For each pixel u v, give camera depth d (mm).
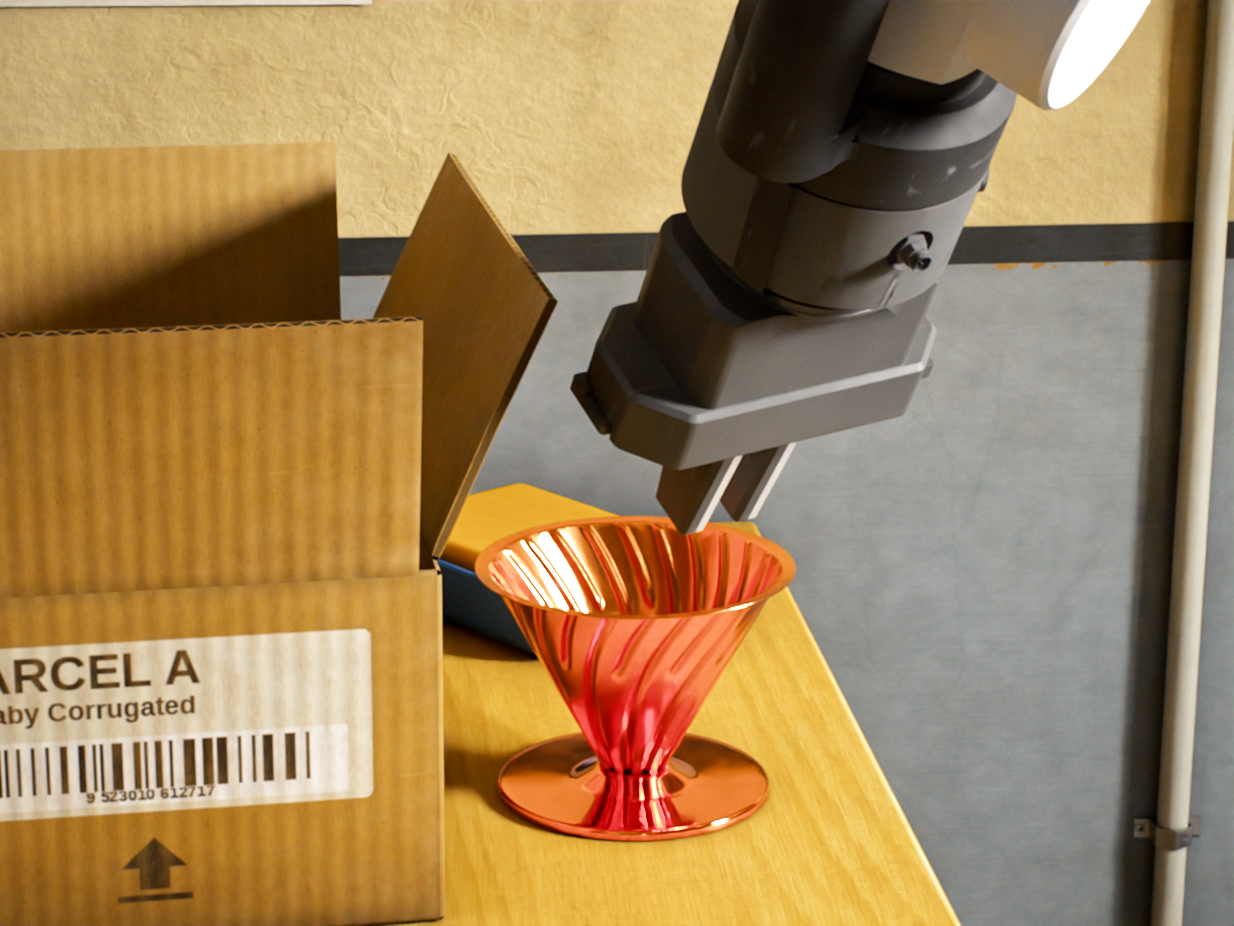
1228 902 1519
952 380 1423
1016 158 1396
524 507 1317
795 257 897
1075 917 1512
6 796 956
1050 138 1395
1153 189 1408
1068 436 1438
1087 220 1409
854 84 836
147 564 940
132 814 965
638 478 1420
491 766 1126
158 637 950
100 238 1178
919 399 1424
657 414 945
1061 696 1476
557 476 1415
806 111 835
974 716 1474
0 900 966
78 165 1174
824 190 877
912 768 1478
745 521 1432
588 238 1384
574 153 1373
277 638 957
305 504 939
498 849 1053
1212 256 1403
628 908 1007
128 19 1333
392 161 1364
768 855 1050
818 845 1058
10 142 1343
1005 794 1488
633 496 1422
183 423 917
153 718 958
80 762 957
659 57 1364
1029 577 1456
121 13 1332
